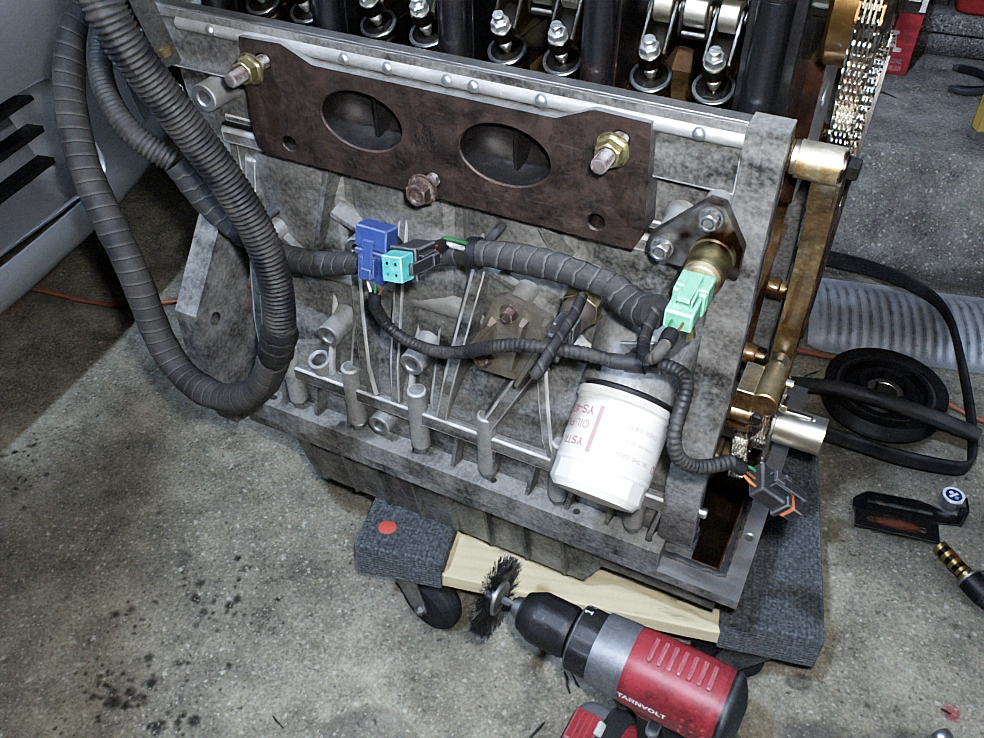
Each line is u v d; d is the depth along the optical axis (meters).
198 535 1.055
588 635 0.696
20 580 1.008
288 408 0.824
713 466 0.502
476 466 0.769
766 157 0.461
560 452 0.597
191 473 1.129
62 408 1.220
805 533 0.881
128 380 1.262
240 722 0.880
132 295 0.706
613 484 0.572
